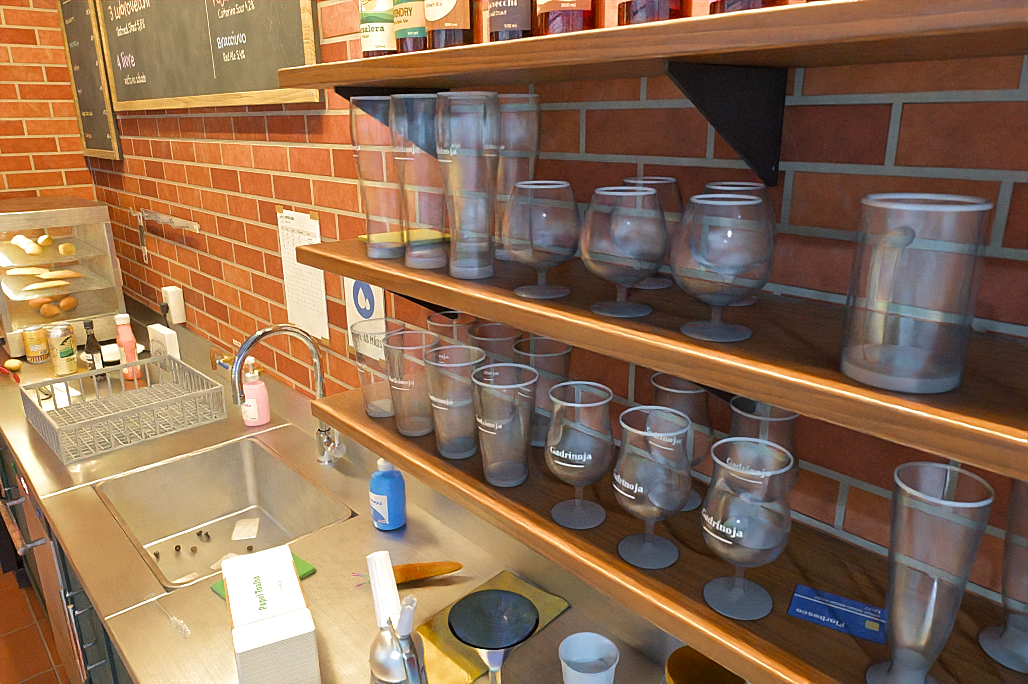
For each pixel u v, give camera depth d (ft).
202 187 6.964
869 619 2.272
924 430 1.621
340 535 4.668
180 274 8.021
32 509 6.250
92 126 9.300
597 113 3.178
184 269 7.881
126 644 3.718
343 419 3.841
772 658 2.120
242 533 5.863
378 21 3.530
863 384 1.793
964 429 1.559
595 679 3.303
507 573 4.230
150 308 9.053
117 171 9.058
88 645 4.859
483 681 3.447
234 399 5.053
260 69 5.409
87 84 9.067
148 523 5.697
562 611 3.928
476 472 3.249
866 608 2.323
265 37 5.245
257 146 5.852
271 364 6.580
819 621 2.266
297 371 6.177
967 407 1.647
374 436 3.629
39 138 9.551
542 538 2.751
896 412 1.659
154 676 3.502
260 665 3.196
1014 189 2.093
